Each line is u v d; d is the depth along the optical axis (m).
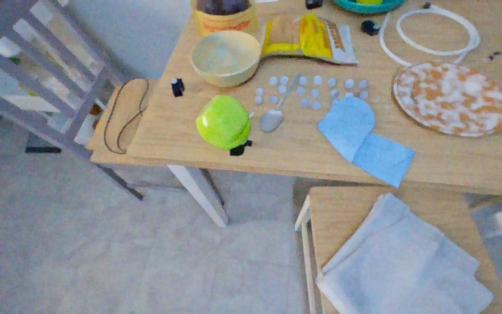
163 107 0.483
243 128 0.366
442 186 0.373
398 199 0.639
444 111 0.427
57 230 1.130
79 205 1.189
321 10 0.626
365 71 0.499
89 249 1.075
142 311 0.940
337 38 0.520
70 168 1.305
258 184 1.186
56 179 1.275
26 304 0.980
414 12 0.586
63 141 0.690
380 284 0.531
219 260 1.018
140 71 1.245
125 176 1.257
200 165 0.425
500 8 0.578
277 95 0.479
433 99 0.443
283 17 0.530
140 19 0.980
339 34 0.530
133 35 1.053
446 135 0.408
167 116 0.470
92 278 1.013
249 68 0.432
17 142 1.424
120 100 0.898
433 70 0.470
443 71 0.468
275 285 0.957
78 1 0.948
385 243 0.570
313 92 0.460
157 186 0.997
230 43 0.509
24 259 1.072
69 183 1.257
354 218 0.621
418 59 0.508
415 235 0.577
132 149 0.434
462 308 0.488
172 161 0.425
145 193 1.199
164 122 0.462
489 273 0.542
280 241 1.042
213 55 0.513
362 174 0.381
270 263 1.000
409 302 0.501
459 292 0.506
